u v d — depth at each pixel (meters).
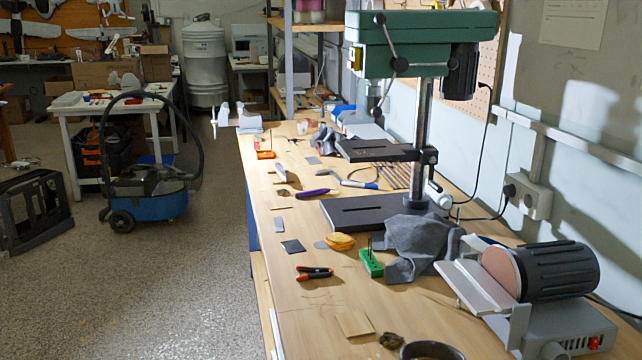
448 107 1.745
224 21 6.534
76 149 3.801
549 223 1.250
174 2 6.327
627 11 0.968
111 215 3.266
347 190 1.666
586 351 0.901
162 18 6.324
